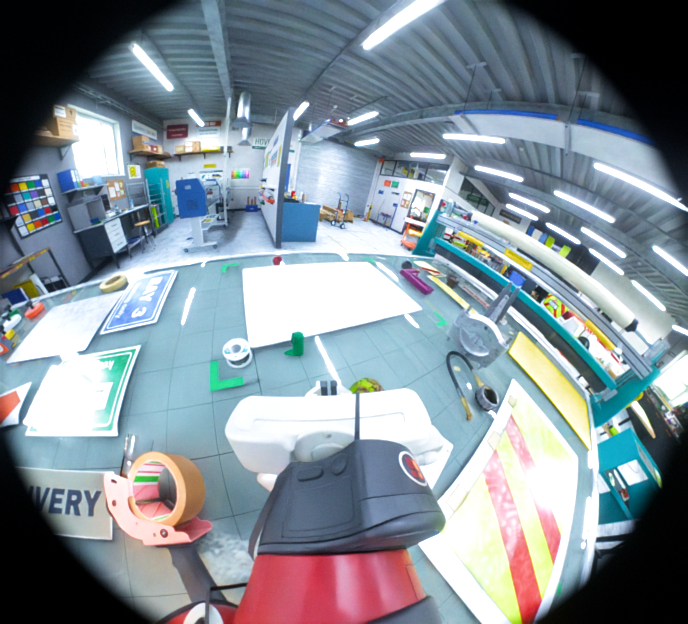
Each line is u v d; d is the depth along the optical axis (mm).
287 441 114
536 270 651
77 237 892
